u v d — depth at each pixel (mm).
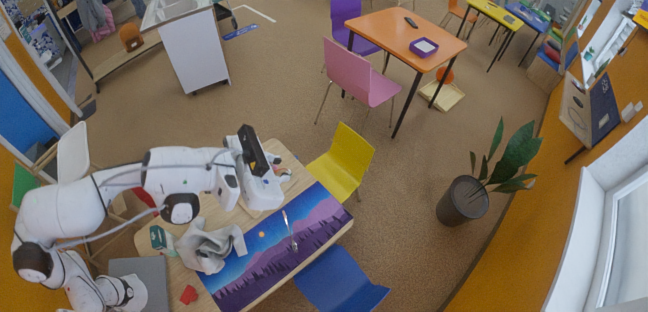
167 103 2049
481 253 1415
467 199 1380
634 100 544
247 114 2000
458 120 2120
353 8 1890
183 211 427
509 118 2224
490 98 2364
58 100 1644
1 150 632
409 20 1605
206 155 431
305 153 1825
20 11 1939
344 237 1513
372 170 1780
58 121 1557
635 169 545
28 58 1106
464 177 1455
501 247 1210
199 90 2146
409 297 1319
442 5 3802
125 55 2248
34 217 230
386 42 1416
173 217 423
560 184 998
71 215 282
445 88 2338
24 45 1021
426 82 2376
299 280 1073
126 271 787
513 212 1425
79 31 2633
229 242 946
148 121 1926
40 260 238
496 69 2736
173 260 884
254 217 1005
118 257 1281
